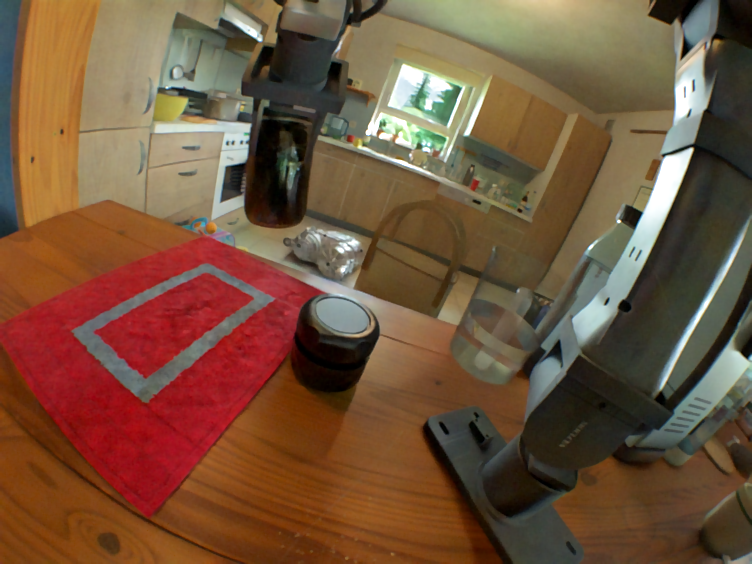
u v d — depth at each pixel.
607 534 0.175
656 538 0.166
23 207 0.233
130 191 0.965
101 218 0.344
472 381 0.338
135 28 0.598
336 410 0.242
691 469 0.271
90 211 0.347
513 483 0.170
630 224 0.283
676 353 0.104
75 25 0.186
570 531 0.170
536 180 3.071
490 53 2.699
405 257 0.743
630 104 2.064
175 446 0.155
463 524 0.176
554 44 1.863
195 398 0.194
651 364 0.110
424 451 0.231
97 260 0.271
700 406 0.218
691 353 0.217
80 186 0.697
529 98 2.603
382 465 0.208
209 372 0.220
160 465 0.139
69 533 0.075
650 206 0.124
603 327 0.128
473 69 2.772
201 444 0.166
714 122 0.072
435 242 3.187
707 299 0.092
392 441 0.231
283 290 0.364
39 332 0.158
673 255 0.099
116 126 0.753
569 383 0.136
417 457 0.224
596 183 2.673
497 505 0.177
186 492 0.136
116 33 0.541
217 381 0.216
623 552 0.156
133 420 0.154
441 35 2.674
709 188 0.082
